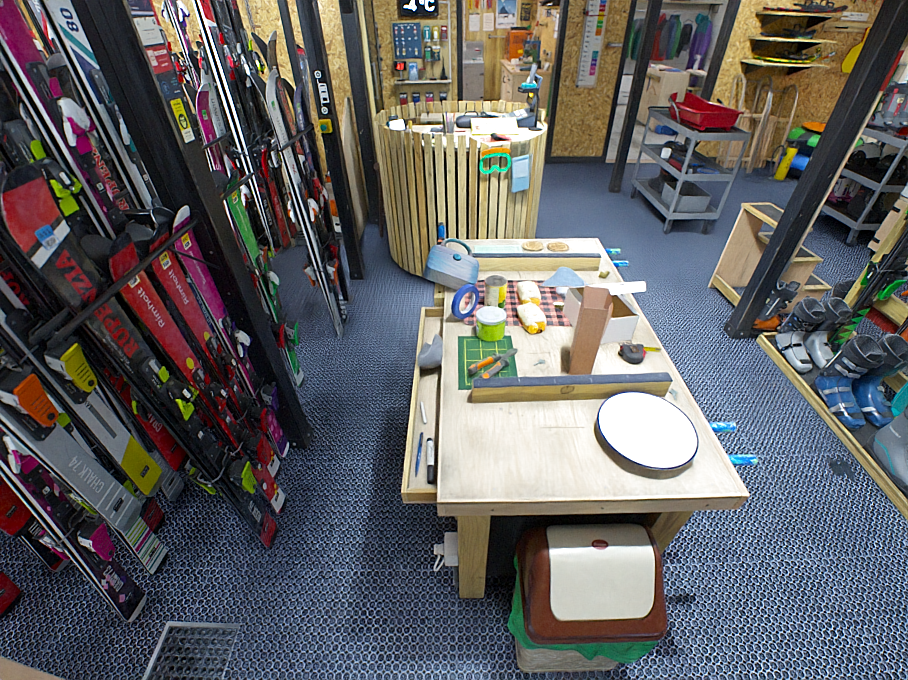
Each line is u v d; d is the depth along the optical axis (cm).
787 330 234.6
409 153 253.9
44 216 78.2
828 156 187.7
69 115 97.1
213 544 164.2
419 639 138.6
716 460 95.6
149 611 144.7
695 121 331.8
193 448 119.3
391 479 186.6
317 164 236.3
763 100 506.9
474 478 93.1
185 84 185.4
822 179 194.8
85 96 109.1
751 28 457.7
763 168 541.5
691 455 92.5
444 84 496.9
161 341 109.8
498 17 811.1
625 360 123.2
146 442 157.4
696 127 336.0
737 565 154.5
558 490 90.5
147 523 161.7
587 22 455.7
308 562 158.3
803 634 136.2
